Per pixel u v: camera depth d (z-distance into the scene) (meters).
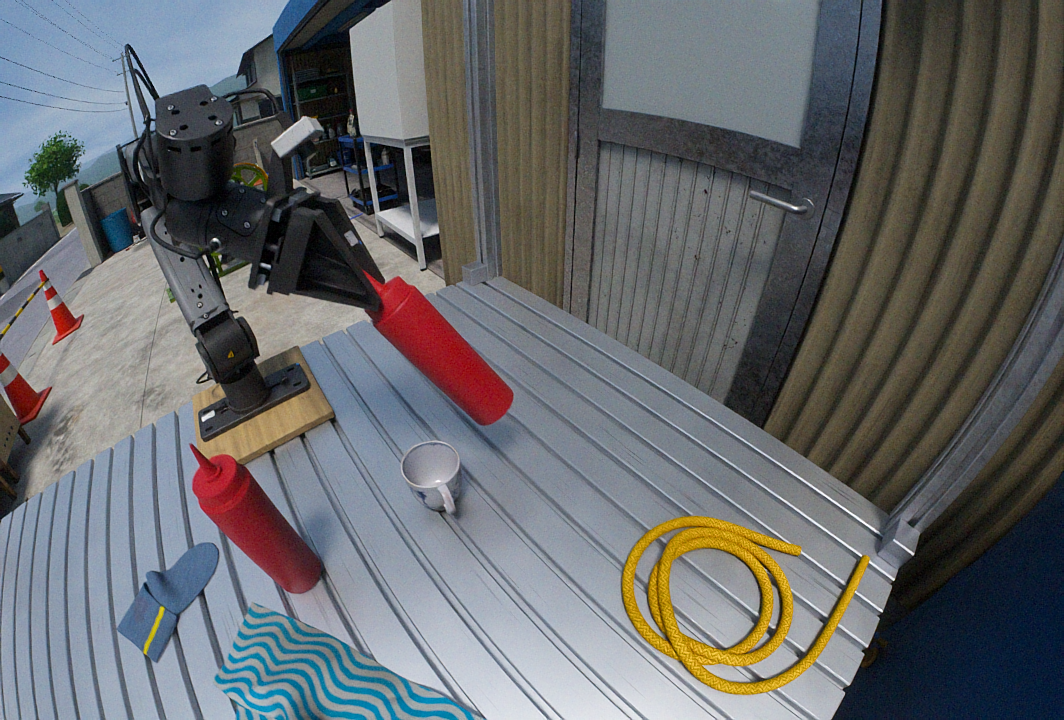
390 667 0.307
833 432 0.920
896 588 0.859
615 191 1.174
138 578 0.323
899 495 0.802
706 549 0.402
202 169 0.208
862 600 0.334
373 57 1.991
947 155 0.455
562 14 0.955
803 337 0.895
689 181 0.968
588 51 0.971
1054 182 0.288
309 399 0.558
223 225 0.255
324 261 0.302
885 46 0.439
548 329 0.719
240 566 0.365
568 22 0.965
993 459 0.564
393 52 1.768
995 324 0.492
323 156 5.970
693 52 0.769
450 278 2.311
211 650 0.285
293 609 0.348
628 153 1.071
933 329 0.626
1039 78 0.220
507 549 0.408
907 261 0.614
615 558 0.404
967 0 0.250
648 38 0.831
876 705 0.417
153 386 1.774
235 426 0.509
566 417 0.556
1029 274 0.406
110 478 0.433
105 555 0.331
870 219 0.657
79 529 0.347
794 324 0.895
